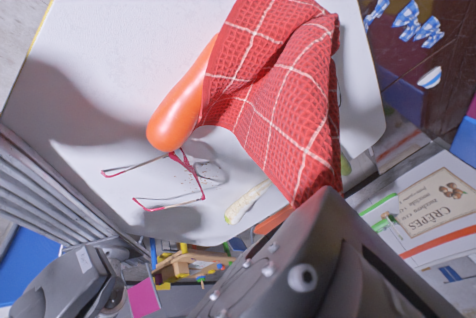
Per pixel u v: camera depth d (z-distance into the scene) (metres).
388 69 0.751
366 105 0.379
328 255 0.053
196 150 0.347
